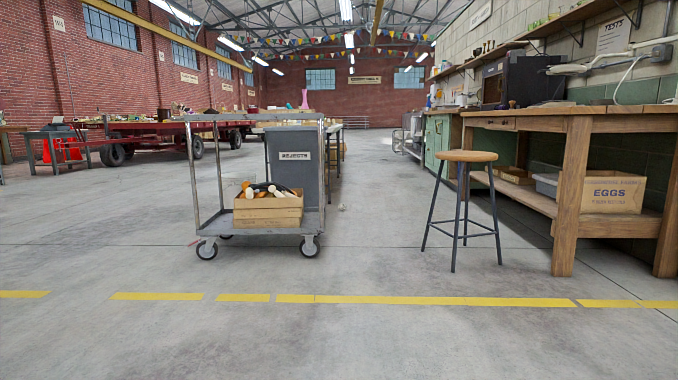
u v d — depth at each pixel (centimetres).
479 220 270.7
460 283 168.6
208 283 172.2
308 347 122.9
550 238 228.8
